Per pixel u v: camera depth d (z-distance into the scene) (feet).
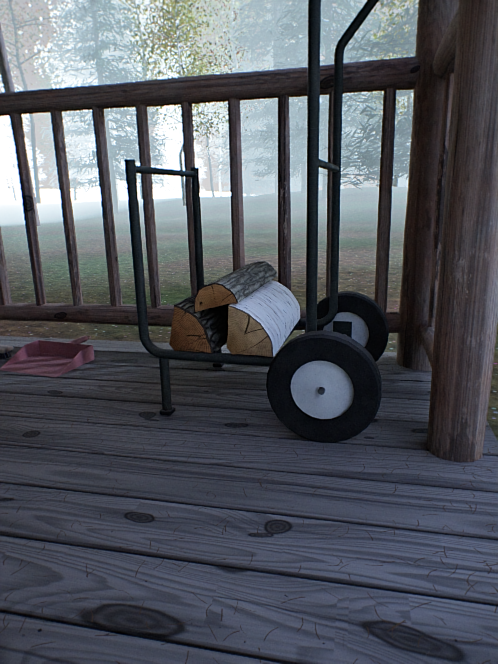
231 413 4.184
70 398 4.589
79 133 55.790
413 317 5.000
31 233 5.902
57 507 2.957
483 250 2.973
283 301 4.550
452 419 3.286
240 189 5.244
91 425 4.026
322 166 3.643
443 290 3.177
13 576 2.420
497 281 3.057
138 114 5.259
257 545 2.592
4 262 6.160
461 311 3.101
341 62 4.255
